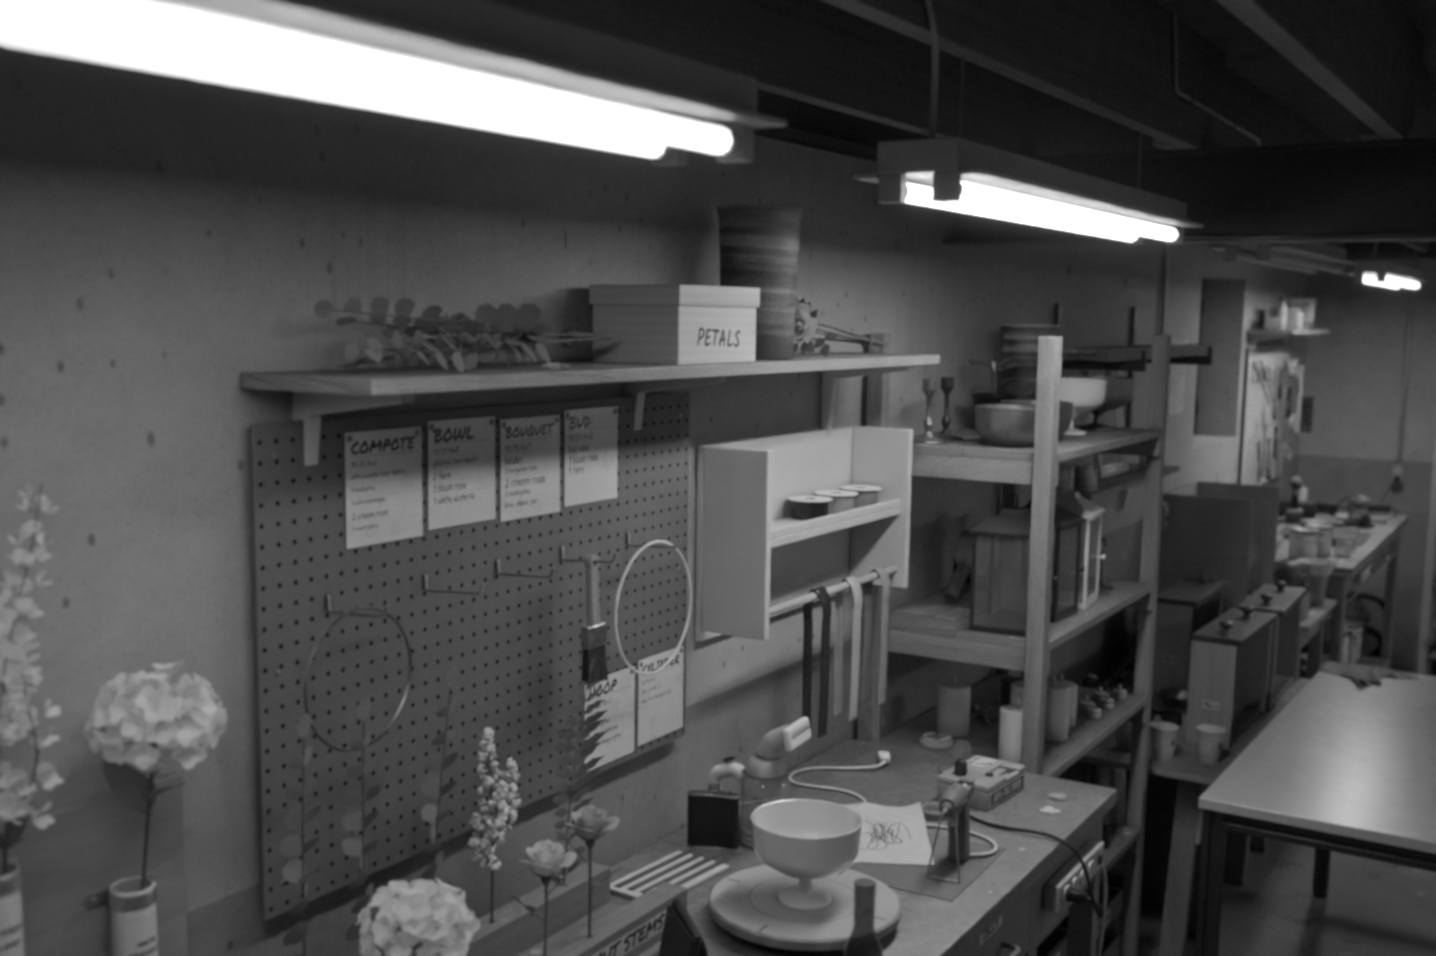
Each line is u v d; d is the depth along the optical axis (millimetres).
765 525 2518
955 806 2379
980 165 1965
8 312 1453
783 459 2827
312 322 1794
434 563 1984
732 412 2678
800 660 2992
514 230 2109
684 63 1333
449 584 2013
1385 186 2979
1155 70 2788
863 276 3101
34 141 1462
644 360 2191
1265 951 4194
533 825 2261
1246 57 3315
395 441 1898
